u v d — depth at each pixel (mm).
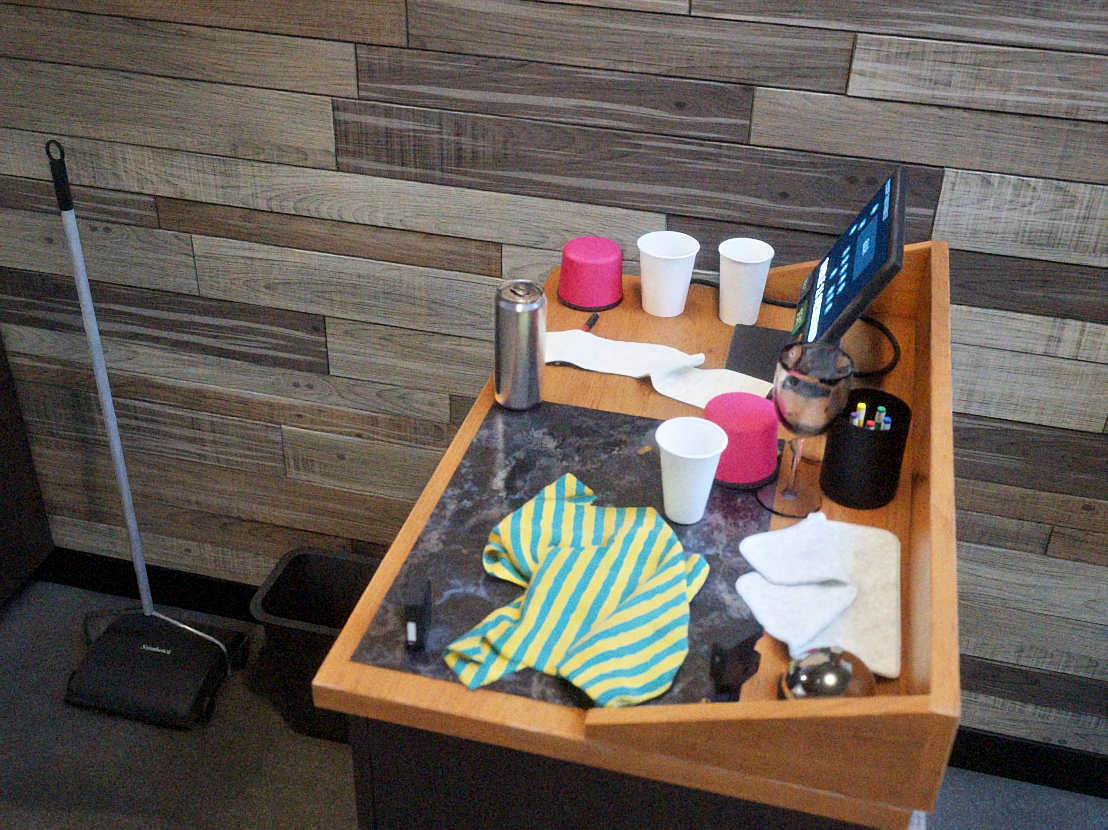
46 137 2071
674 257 1568
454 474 1319
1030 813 2228
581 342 1539
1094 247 1739
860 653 1109
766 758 977
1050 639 2108
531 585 1136
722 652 1033
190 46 1920
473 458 1344
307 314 2134
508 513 1265
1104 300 1778
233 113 1960
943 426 1227
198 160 2022
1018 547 2030
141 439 2382
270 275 2108
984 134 1696
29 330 2309
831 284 1446
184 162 2030
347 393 2204
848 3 1650
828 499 1303
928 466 1184
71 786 2217
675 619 1108
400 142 1915
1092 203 1708
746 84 1746
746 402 1316
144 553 2553
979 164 1719
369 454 2263
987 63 1644
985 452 1952
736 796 1008
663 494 1259
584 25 1753
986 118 1684
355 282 2073
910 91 1687
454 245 1992
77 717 2351
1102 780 2238
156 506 2473
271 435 2296
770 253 1586
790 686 1040
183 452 2373
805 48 1695
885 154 1744
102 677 2359
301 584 2317
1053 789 2275
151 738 2313
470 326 2063
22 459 2447
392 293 2067
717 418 1289
